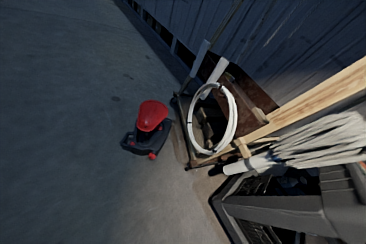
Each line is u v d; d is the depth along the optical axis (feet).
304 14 2.525
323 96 0.969
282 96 3.496
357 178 0.826
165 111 2.286
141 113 1.987
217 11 4.293
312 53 2.667
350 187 0.816
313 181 2.605
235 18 3.865
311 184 2.656
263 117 2.296
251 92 3.042
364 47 1.967
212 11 4.458
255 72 3.919
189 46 6.187
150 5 8.118
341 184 0.895
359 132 0.597
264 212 1.255
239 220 1.975
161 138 2.621
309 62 2.770
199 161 2.518
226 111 1.856
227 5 3.918
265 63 3.602
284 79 3.336
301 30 2.679
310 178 2.646
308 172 3.468
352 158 0.651
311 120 1.599
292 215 0.997
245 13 3.524
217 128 3.062
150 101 2.268
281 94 3.500
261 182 2.148
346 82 0.844
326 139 0.716
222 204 1.942
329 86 0.937
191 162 2.529
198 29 5.291
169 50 7.950
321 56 2.554
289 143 0.958
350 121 0.641
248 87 3.131
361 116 2.300
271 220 1.201
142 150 2.284
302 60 2.837
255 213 1.372
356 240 0.644
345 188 0.831
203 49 2.307
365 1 1.722
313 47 2.585
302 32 2.675
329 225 0.770
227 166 1.813
